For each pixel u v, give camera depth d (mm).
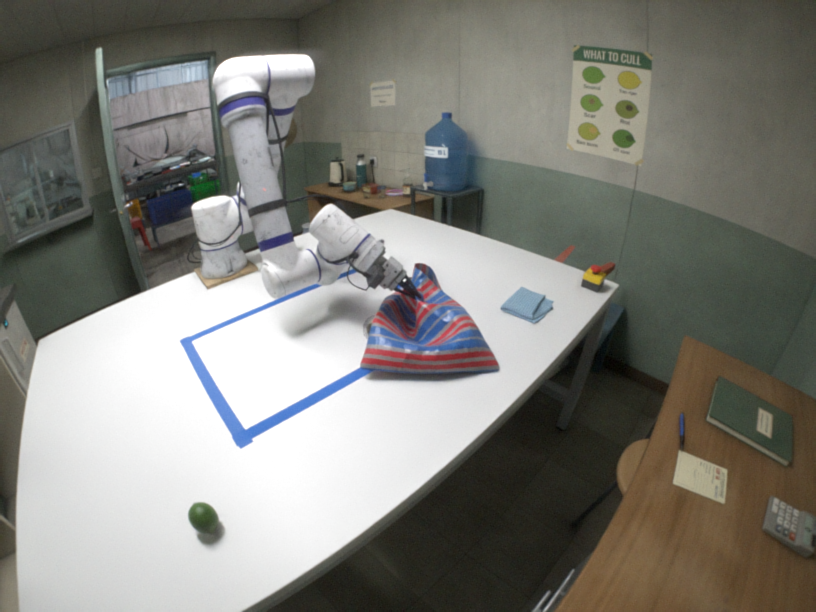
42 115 1538
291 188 3605
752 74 841
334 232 884
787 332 1094
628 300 1765
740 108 958
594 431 1594
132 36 1805
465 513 1278
